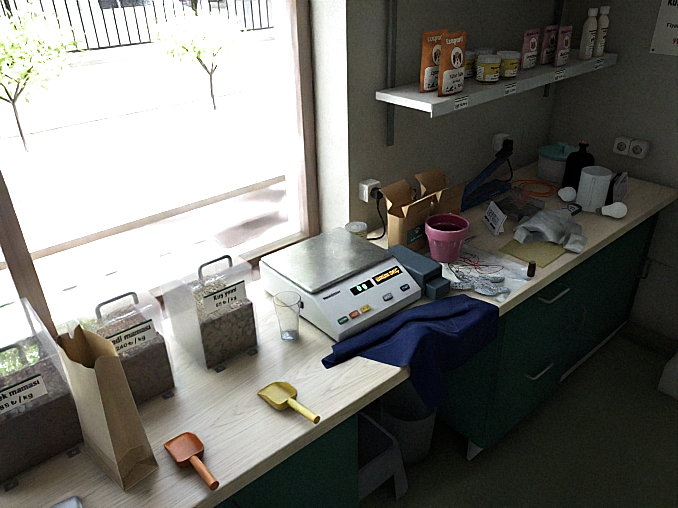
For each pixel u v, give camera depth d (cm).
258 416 121.8
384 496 194.7
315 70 180.9
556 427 220.5
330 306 145.0
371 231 204.9
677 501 190.1
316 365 136.3
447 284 159.2
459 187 187.0
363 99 178.3
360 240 169.5
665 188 228.2
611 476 199.7
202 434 117.7
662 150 228.8
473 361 187.0
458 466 205.2
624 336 270.1
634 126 234.1
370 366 135.5
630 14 220.8
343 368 135.1
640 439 214.1
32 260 145.2
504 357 178.9
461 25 196.3
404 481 194.1
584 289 210.2
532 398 210.1
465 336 147.1
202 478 104.5
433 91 174.9
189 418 121.8
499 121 233.8
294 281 150.3
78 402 104.2
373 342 142.0
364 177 191.9
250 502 118.4
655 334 257.8
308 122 188.4
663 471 201.0
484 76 180.1
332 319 142.8
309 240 170.4
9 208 136.8
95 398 95.9
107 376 97.7
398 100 170.6
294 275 152.2
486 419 192.2
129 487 106.2
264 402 125.6
